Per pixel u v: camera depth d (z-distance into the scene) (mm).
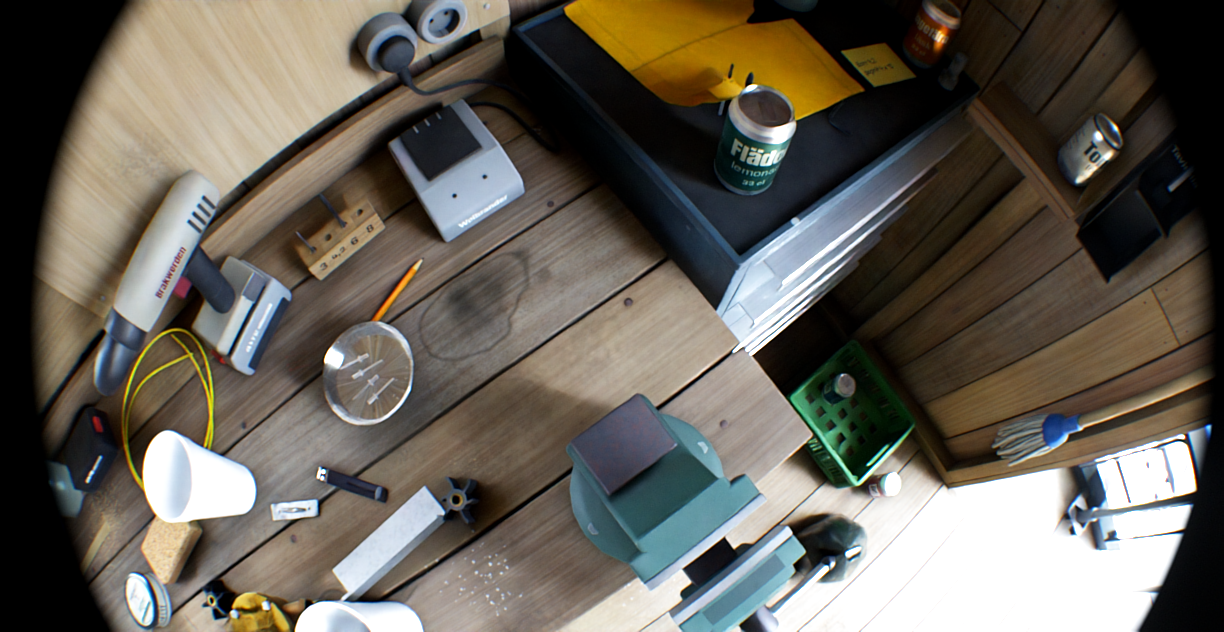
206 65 354
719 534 369
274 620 365
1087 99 501
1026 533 1294
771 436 528
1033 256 774
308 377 534
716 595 354
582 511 484
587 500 485
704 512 375
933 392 1285
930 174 764
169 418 506
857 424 1405
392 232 595
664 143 569
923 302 1150
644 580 358
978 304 979
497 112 655
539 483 508
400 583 468
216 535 464
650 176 559
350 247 572
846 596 1257
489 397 535
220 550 459
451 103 652
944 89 633
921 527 1317
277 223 594
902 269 1158
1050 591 1217
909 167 615
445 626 456
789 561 362
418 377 539
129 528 448
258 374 532
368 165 627
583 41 624
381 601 460
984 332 1000
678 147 568
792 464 1380
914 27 596
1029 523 1304
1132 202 479
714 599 353
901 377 1390
